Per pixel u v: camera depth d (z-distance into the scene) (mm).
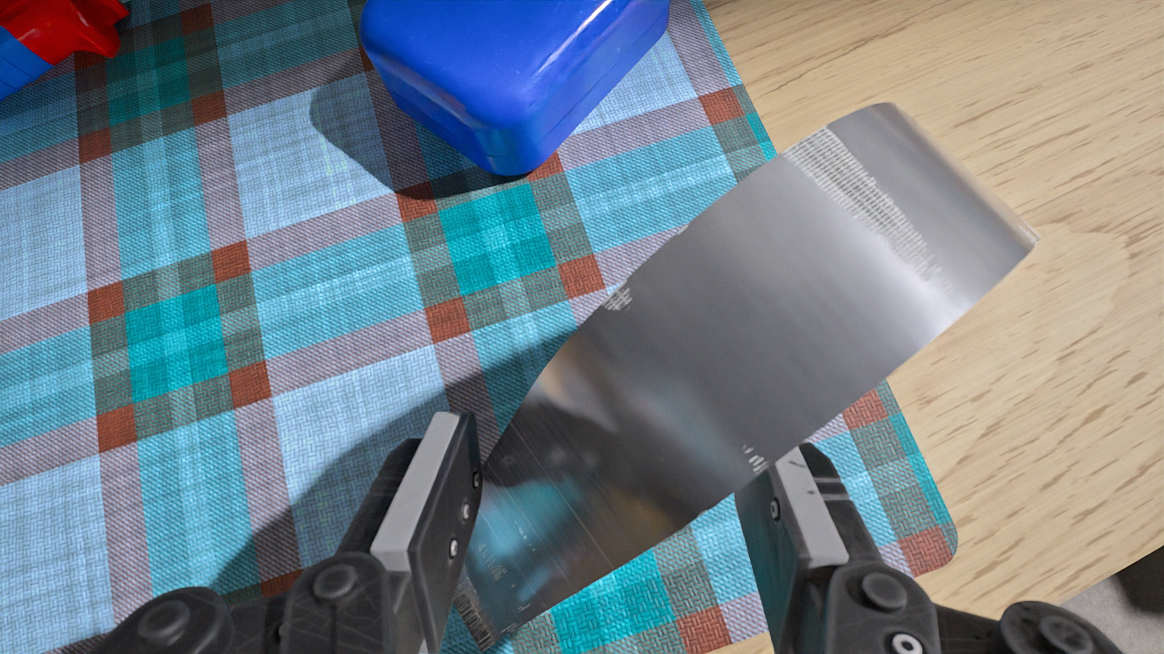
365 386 175
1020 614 68
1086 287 174
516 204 189
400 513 86
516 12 166
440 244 187
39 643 159
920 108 193
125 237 194
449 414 109
